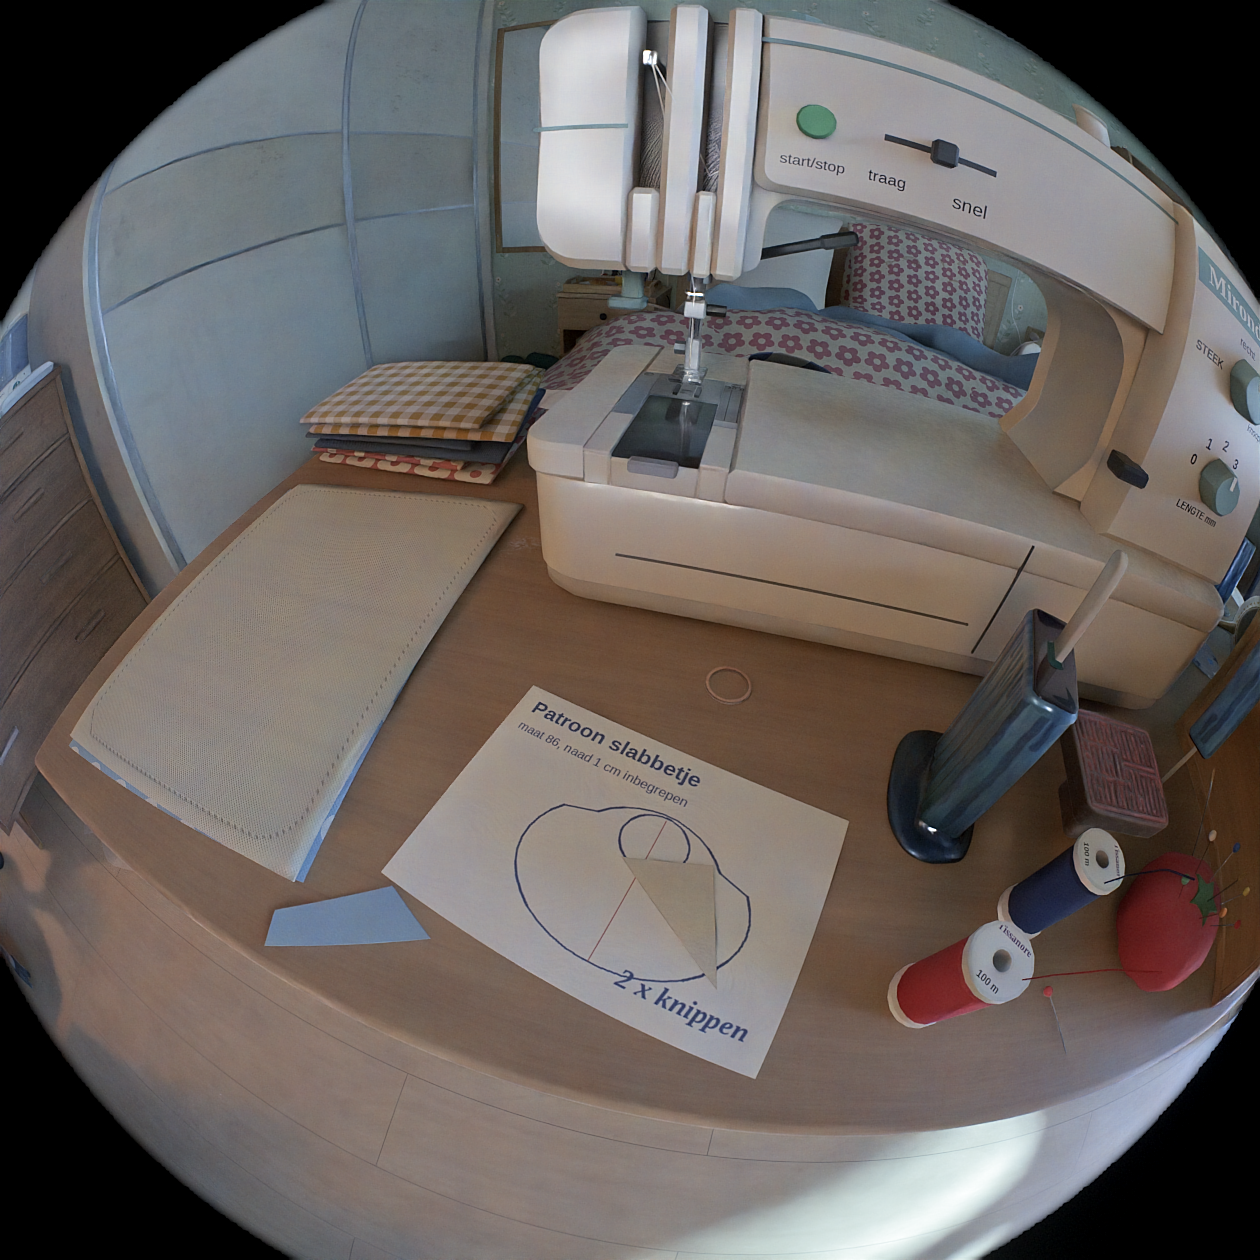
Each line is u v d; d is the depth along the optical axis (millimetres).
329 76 753
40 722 713
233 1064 542
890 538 206
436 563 295
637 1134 579
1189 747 208
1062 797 197
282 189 913
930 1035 135
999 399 1060
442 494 349
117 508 916
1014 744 144
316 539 311
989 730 156
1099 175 91
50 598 729
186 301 812
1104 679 220
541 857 183
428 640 252
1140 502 176
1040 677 136
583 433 221
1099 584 121
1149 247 102
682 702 238
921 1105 117
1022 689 140
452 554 301
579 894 174
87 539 821
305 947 149
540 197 167
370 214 1339
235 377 1070
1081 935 152
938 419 277
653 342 1156
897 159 129
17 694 633
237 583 278
